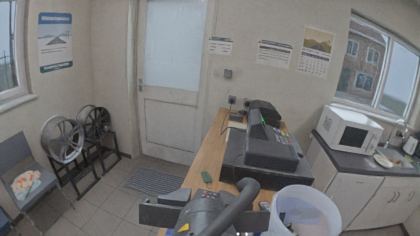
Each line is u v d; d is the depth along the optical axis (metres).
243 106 1.516
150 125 2.028
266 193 0.626
